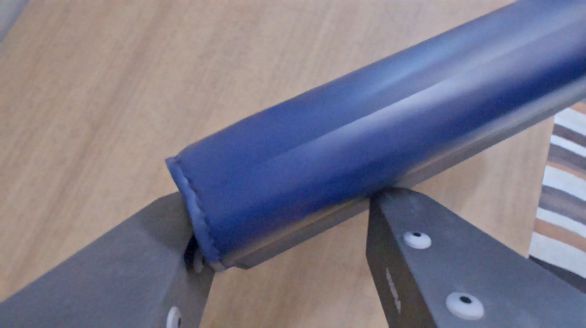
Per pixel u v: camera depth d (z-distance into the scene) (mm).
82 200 226
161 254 81
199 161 80
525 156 235
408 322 76
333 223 152
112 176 231
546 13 97
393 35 259
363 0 266
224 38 257
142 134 238
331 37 258
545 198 984
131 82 248
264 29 259
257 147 81
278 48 255
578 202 982
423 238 83
